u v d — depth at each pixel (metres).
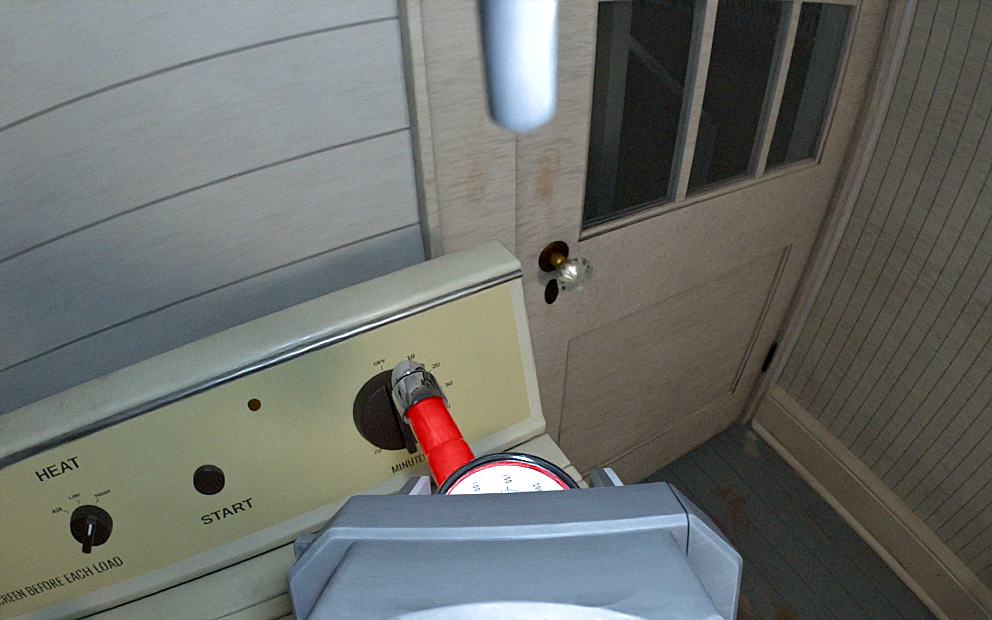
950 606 1.031
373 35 0.454
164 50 0.373
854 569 1.217
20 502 0.326
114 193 0.419
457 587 0.103
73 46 0.331
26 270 0.408
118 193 0.421
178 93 0.400
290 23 0.412
